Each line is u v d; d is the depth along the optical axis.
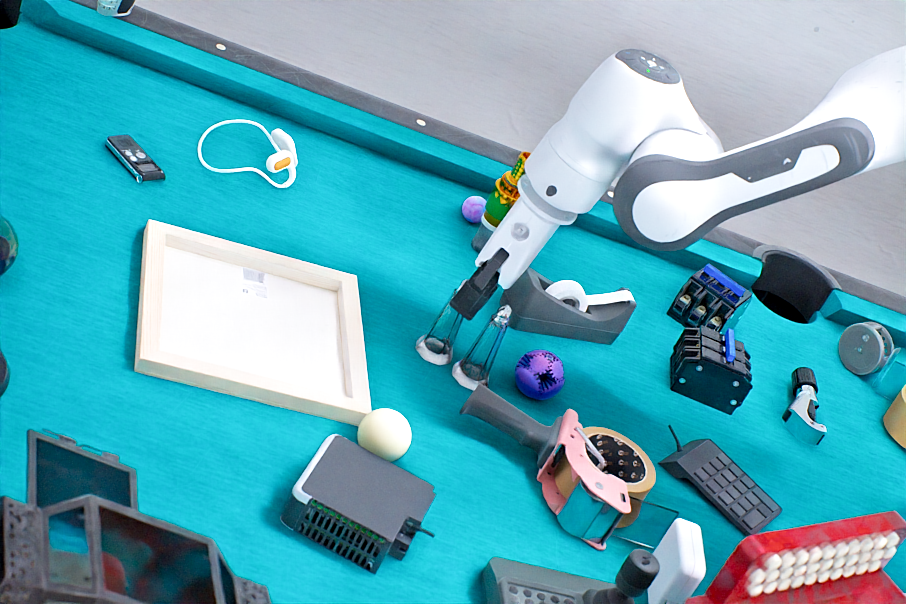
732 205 1.651
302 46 3.375
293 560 1.581
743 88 3.398
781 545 1.375
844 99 1.631
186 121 2.147
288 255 1.992
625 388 2.052
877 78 1.631
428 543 1.677
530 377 1.922
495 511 1.760
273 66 2.272
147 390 1.695
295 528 1.611
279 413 1.748
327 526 1.616
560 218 1.801
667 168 1.650
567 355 2.060
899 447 2.200
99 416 1.635
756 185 1.638
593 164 1.748
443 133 2.312
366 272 2.030
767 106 3.419
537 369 1.921
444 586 1.636
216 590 1.268
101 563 1.205
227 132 2.165
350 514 1.592
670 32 3.335
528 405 1.940
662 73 1.709
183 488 1.601
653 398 2.059
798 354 2.294
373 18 3.337
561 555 1.745
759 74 3.380
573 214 1.824
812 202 3.540
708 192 1.645
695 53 3.359
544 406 1.951
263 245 1.988
